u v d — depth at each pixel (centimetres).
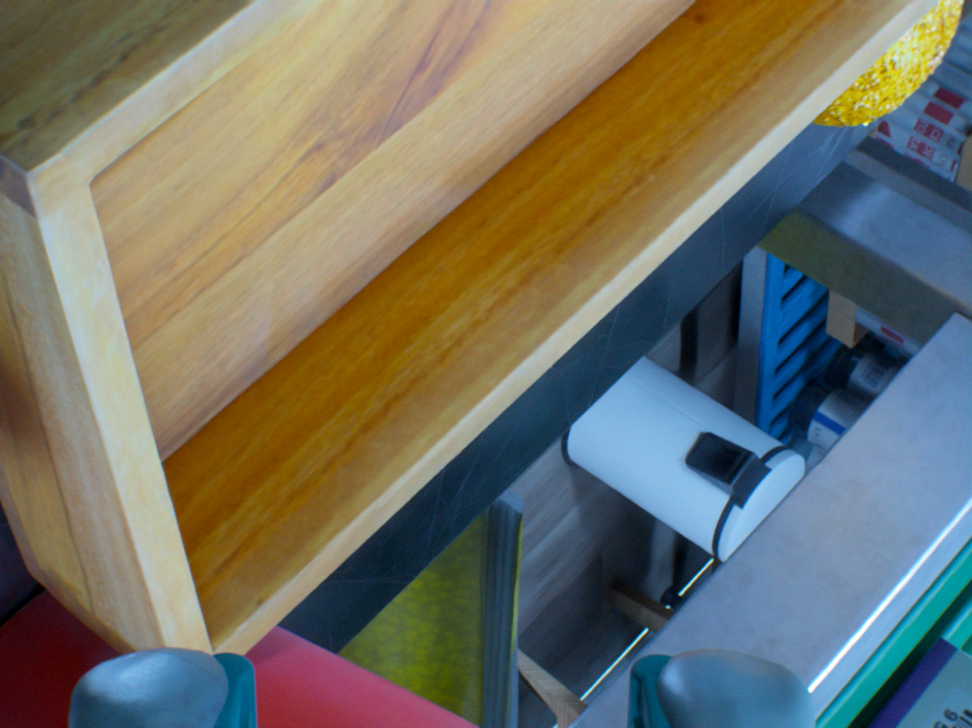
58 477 37.4
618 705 58.7
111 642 41.8
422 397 44.5
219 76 31.8
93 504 36.9
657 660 15.7
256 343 44.3
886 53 57.0
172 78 31.0
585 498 295.4
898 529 61.9
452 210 47.8
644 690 15.4
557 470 282.9
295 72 40.5
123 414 34.4
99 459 35.1
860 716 67.3
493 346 45.3
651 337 63.0
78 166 30.3
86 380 33.1
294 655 43.3
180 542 37.8
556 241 47.1
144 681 15.1
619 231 47.2
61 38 31.3
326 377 44.9
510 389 45.1
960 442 63.7
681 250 61.5
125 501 35.7
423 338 45.5
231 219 41.3
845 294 70.7
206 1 31.6
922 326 68.8
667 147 48.8
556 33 47.4
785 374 285.4
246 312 43.4
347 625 56.9
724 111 49.5
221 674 15.3
